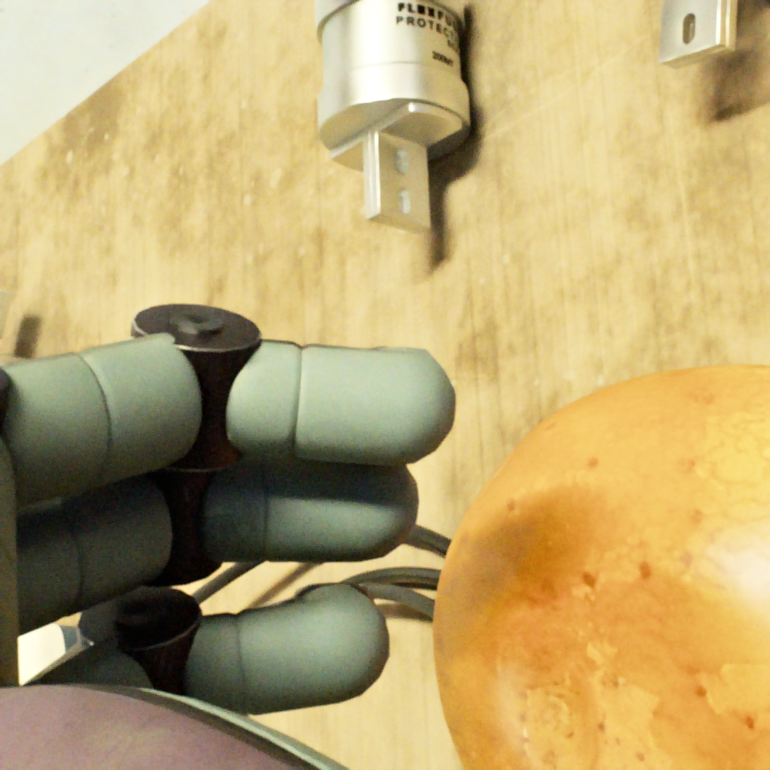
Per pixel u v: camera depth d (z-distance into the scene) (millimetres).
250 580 380
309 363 190
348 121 335
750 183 287
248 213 405
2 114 578
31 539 185
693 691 206
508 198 334
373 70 330
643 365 299
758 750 201
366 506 202
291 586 368
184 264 424
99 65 608
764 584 203
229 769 103
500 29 345
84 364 177
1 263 504
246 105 414
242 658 202
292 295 386
